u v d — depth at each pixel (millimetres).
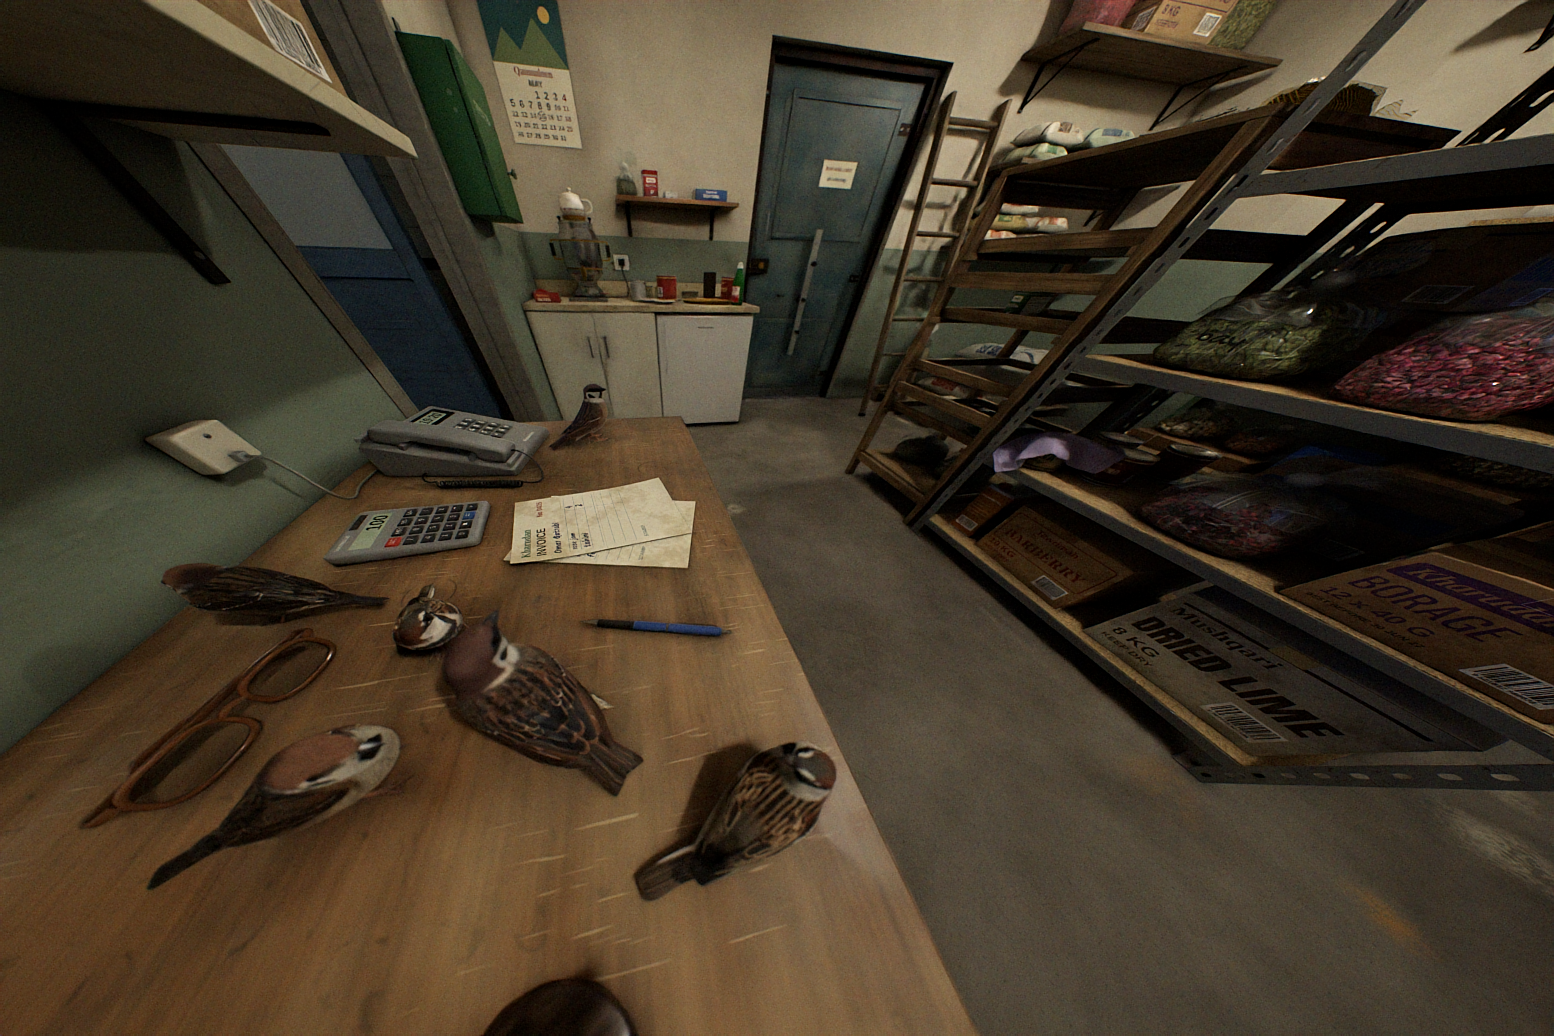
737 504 1607
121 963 156
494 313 1312
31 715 234
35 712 236
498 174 1112
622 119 1540
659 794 212
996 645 1023
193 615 308
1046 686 924
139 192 326
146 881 177
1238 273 1811
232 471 371
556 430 675
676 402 2189
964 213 1956
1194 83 1739
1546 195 582
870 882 183
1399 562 532
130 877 178
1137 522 814
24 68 229
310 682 260
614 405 2113
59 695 246
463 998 151
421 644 236
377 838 192
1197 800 728
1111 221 1076
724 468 1897
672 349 1911
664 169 1691
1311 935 580
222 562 351
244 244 420
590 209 1648
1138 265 731
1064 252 1001
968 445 1164
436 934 165
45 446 257
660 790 213
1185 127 645
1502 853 671
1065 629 964
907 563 1306
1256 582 659
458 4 1255
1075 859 649
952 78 1616
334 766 163
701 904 175
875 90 1657
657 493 485
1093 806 715
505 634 300
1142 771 769
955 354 2867
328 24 795
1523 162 414
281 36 266
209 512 347
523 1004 147
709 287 1947
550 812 203
